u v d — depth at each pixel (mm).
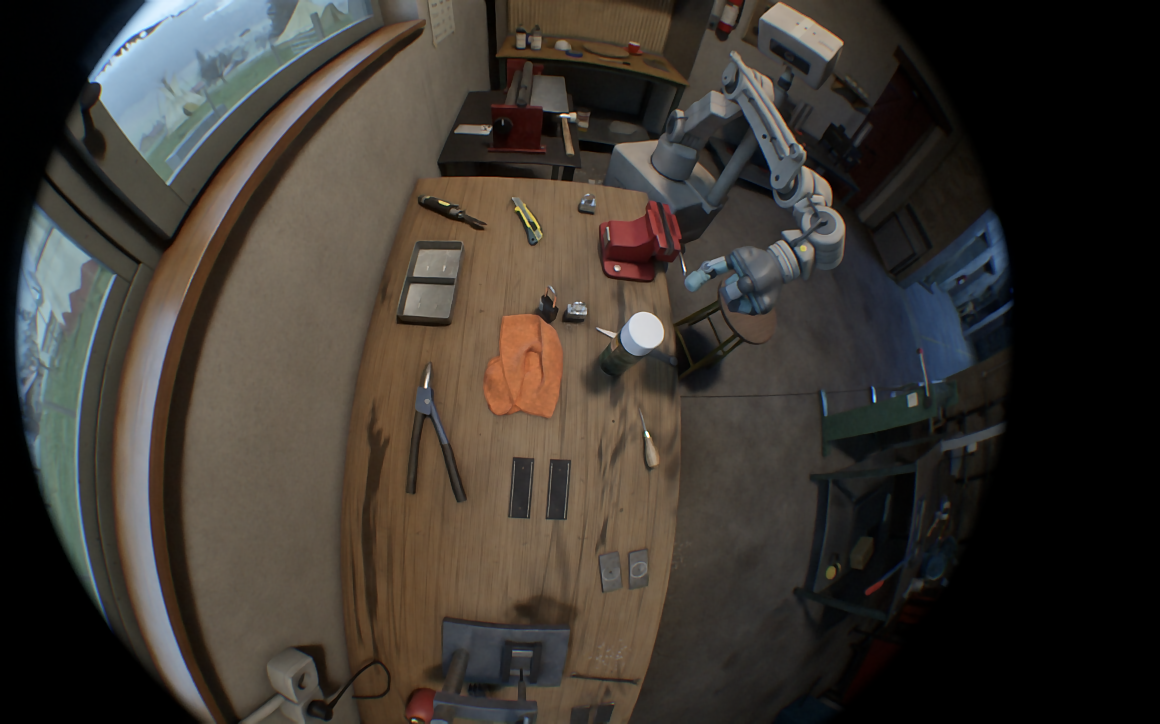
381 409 572
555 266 688
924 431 1087
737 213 1953
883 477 931
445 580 449
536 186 786
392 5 436
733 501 1218
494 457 542
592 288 668
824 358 1496
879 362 1458
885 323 1613
